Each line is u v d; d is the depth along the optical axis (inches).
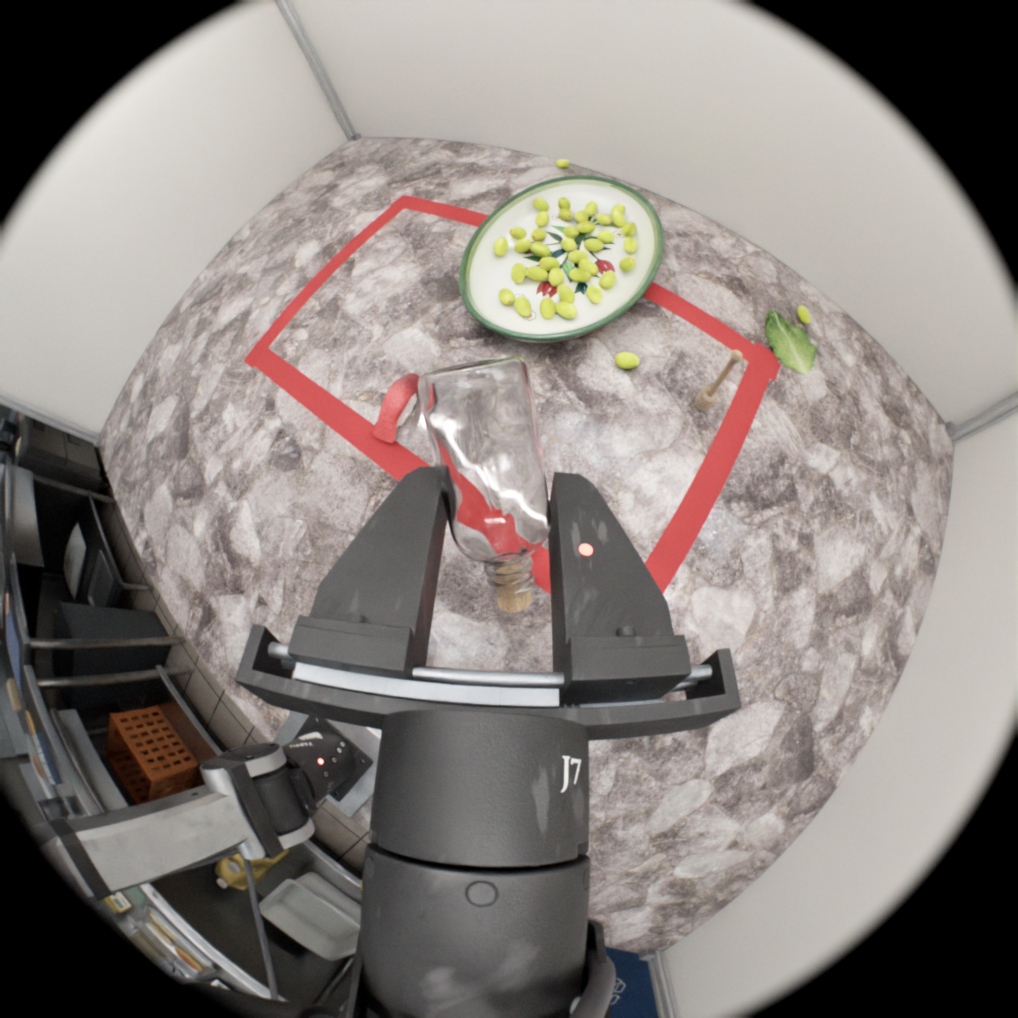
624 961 22.44
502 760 2.78
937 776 4.44
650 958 9.17
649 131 13.60
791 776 11.52
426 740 2.96
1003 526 6.06
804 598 13.24
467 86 15.43
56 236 7.90
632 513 15.12
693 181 15.40
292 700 3.73
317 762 11.81
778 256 15.98
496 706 3.77
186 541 18.17
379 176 22.04
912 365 12.73
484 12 7.95
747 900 9.17
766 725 12.46
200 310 22.21
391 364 17.92
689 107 10.32
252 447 18.39
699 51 6.12
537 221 17.57
